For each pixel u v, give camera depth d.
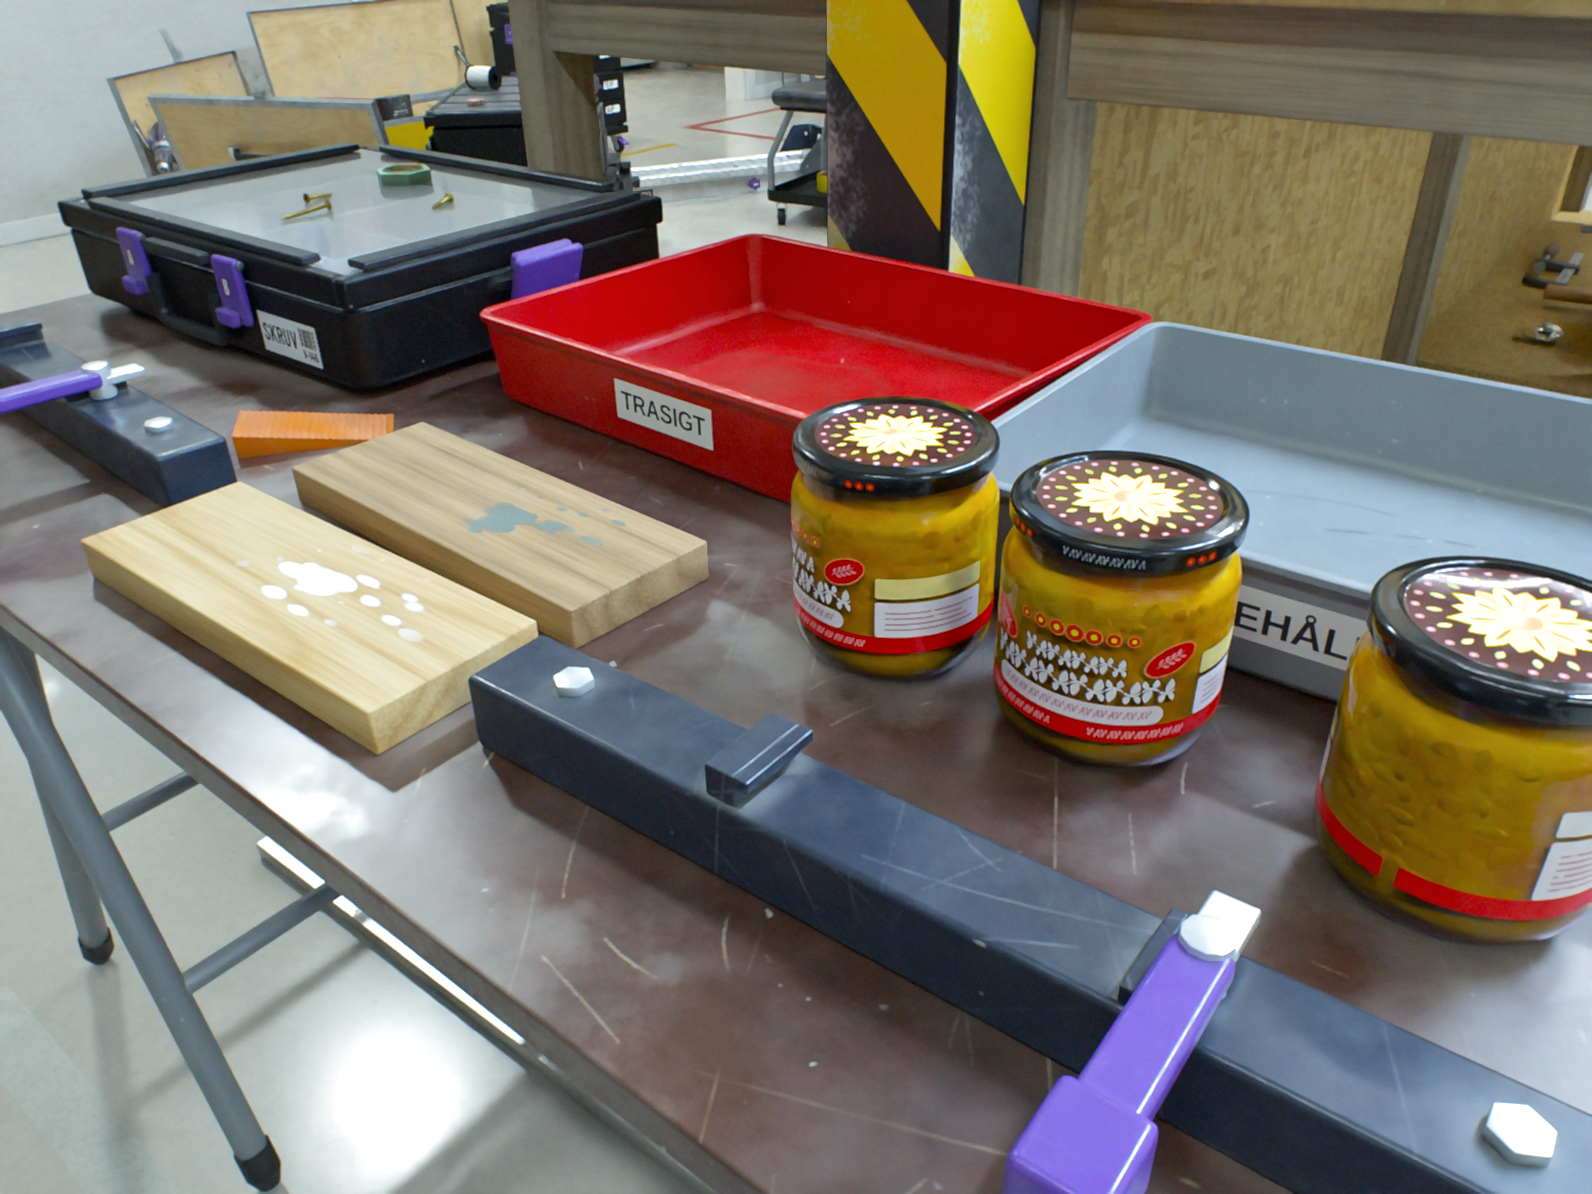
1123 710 0.432
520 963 0.382
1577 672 0.337
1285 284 1.593
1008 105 0.873
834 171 0.906
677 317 0.903
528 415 0.781
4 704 0.835
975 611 0.499
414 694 0.479
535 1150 1.013
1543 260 2.639
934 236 0.873
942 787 0.453
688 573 0.579
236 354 0.895
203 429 0.681
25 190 3.712
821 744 0.477
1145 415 0.748
